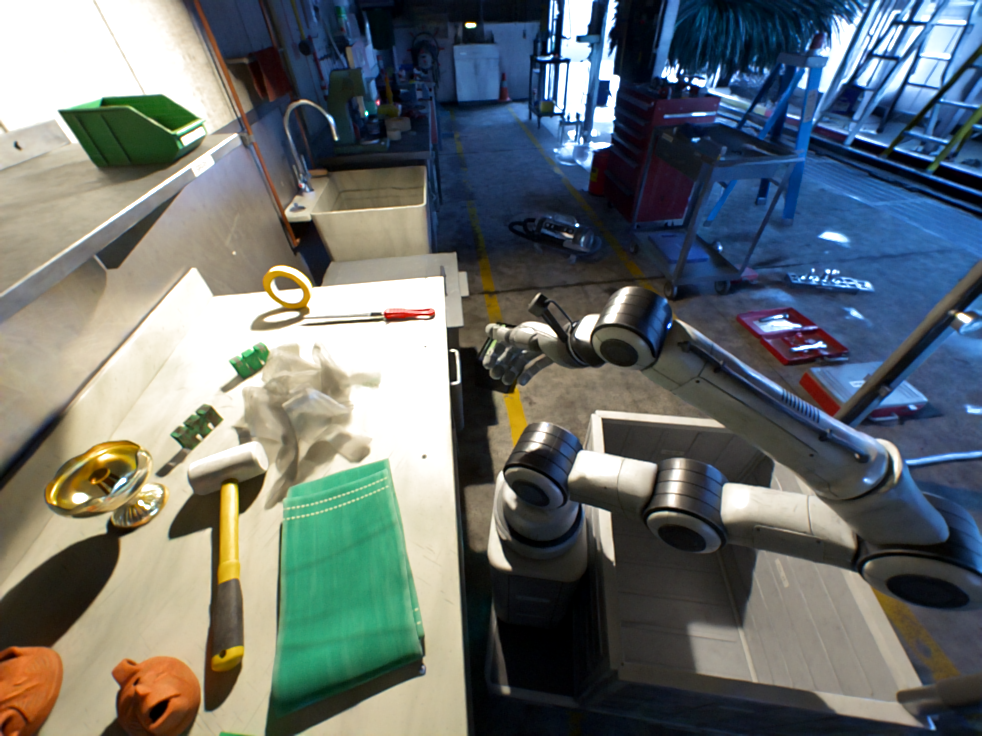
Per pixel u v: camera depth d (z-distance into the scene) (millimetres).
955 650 1169
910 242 3029
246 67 1432
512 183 4257
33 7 683
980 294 1028
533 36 7271
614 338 418
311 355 881
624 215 3214
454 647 475
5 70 628
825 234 3168
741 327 2321
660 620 1076
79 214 458
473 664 1177
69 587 537
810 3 4994
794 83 2688
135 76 899
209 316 1006
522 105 7386
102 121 560
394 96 3769
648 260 2938
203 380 832
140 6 937
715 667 998
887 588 449
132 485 549
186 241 1013
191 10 1136
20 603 524
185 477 659
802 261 2864
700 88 2594
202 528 593
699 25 5109
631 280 2739
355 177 2013
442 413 746
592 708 936
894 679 622
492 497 1571
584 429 1806
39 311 642
